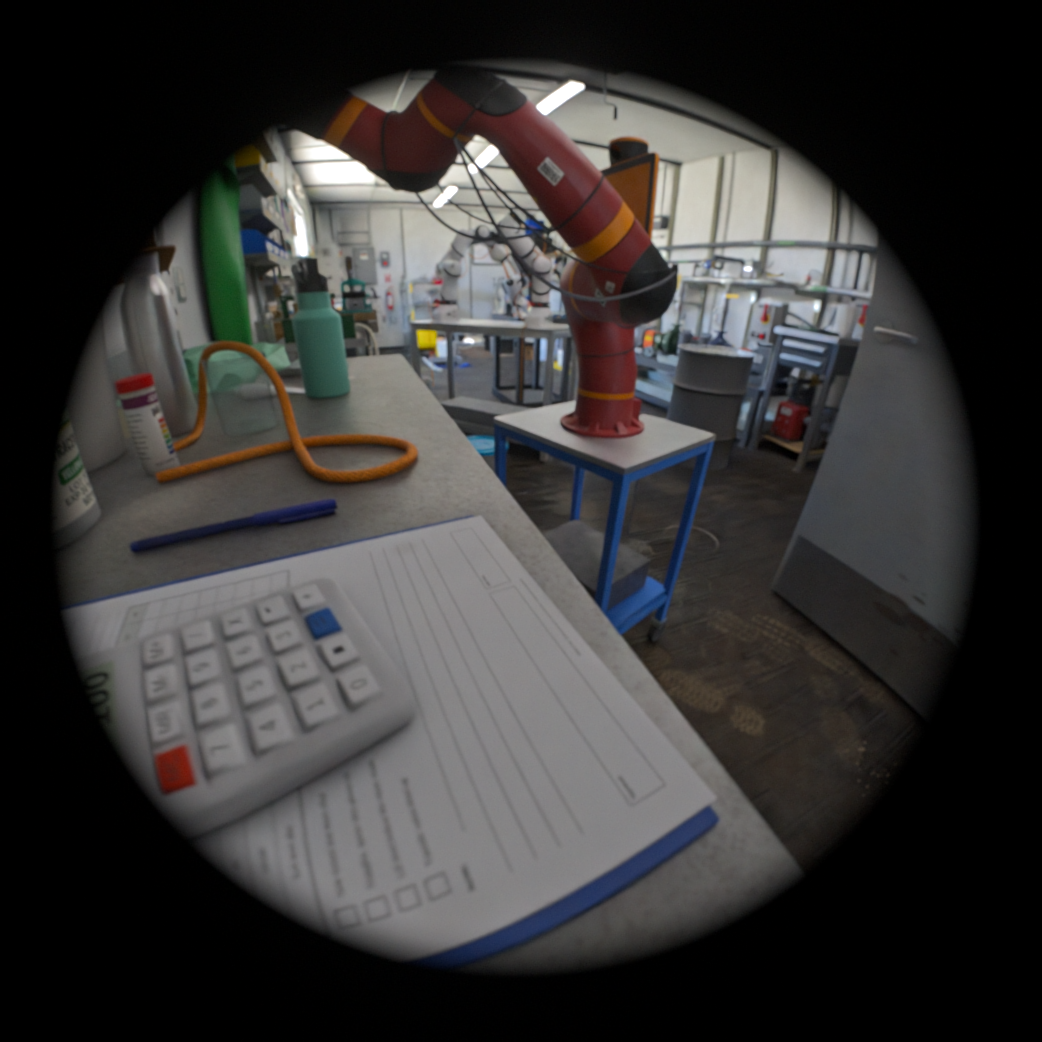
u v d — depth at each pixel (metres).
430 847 0.114
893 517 1.054
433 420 0.514
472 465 0.386
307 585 0.202
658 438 0.923
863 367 1.065
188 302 1.119
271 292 2.257
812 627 1.352
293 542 0.266
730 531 1.923
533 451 2.820
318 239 5.629
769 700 1.100
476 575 0.233
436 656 0.181
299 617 0.181
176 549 0.254
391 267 6.848
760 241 3.059
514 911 0.099
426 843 0.115
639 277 0.607
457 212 6.745
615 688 0.168
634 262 0.589
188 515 0.295
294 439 0.399
